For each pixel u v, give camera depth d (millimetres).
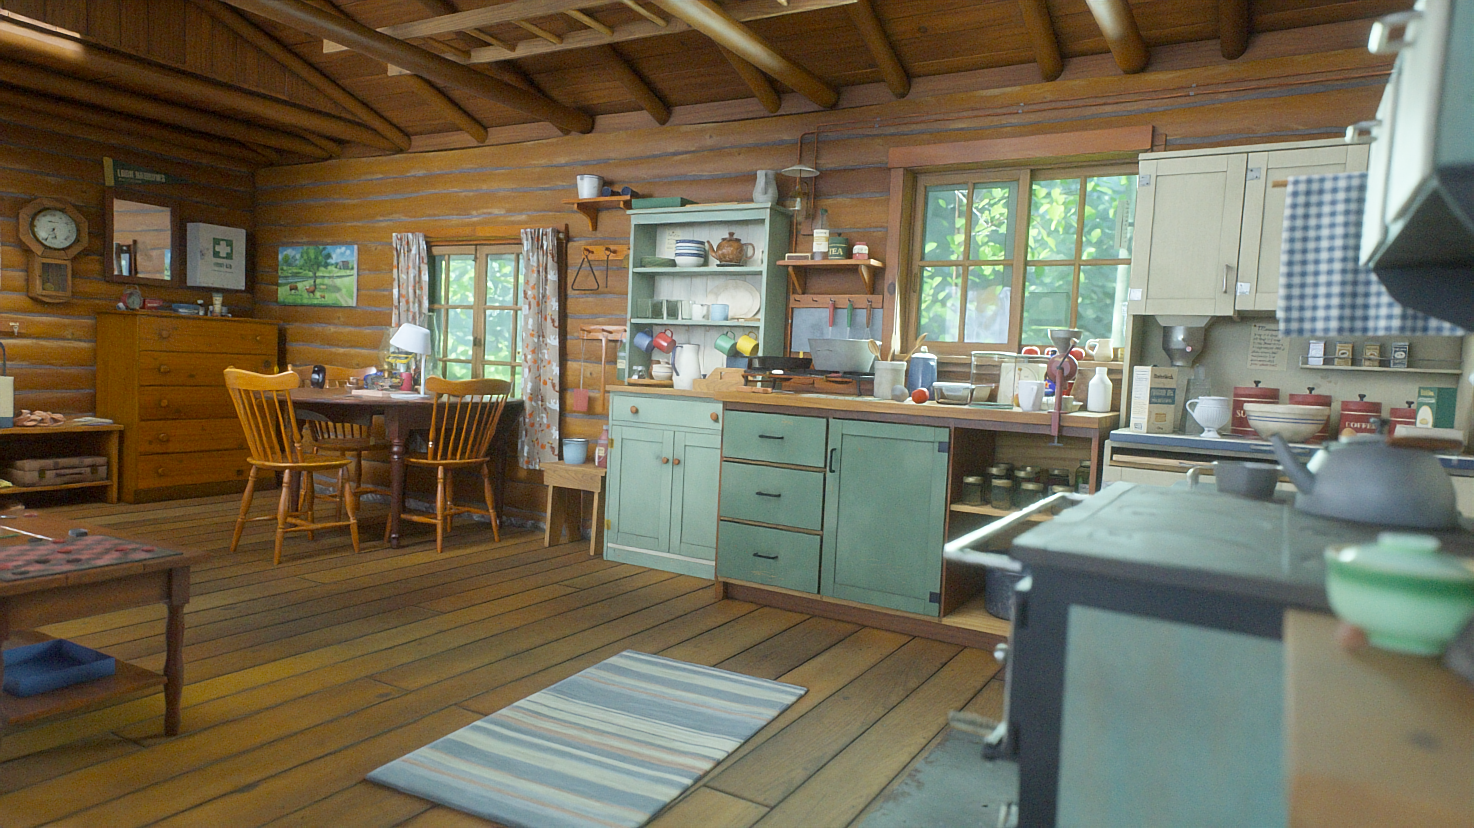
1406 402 3036
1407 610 811
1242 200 3124
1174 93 3514
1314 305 1971
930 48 3906
